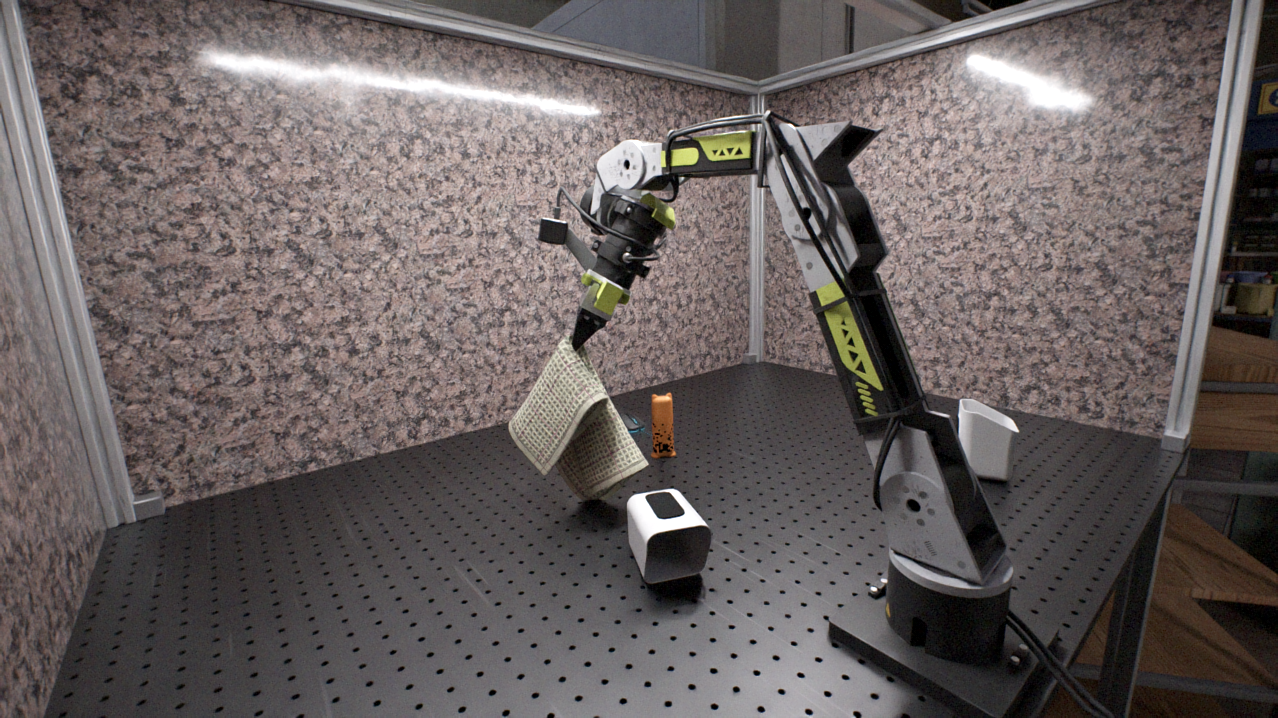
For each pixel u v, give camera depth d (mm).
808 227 436
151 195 716
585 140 1121
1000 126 1011
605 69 1127
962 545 419
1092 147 912
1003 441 751
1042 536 630
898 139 1161
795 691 429
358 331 900
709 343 1439
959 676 418
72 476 614
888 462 459
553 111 1067
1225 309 5623
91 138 672
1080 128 920
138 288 720
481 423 1062
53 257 650
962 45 1038
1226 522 2263
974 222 1072
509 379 1087
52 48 640
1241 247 7000
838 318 466
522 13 3660
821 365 1402
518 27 970
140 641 502
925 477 434
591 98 1116
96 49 663
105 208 689
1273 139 5087
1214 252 797
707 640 487
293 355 846
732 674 448
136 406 735
